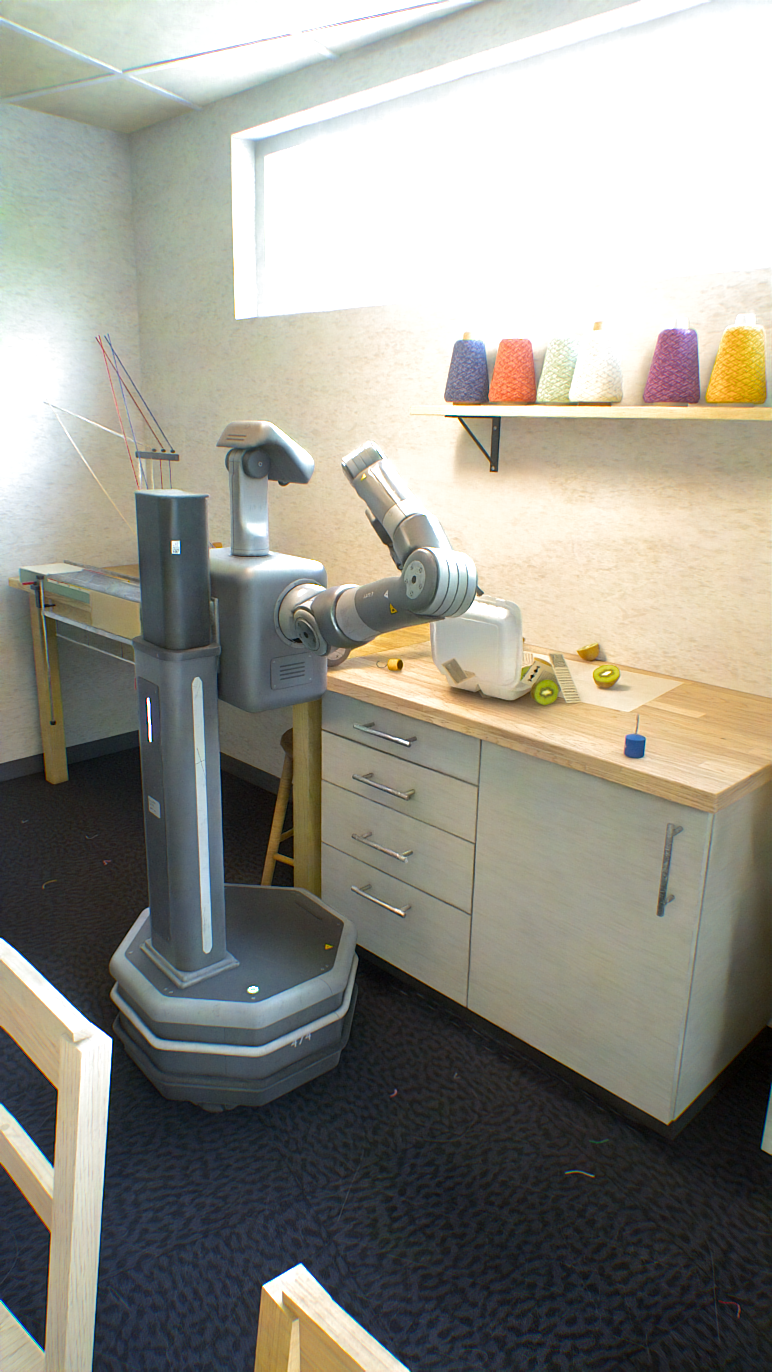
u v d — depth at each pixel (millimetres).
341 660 2097
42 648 3221
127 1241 1516
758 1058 1988
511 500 2346
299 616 1573
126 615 2585
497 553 2410
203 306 3091
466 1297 1432
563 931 1755
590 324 2097
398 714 1966
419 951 2063
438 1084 1890
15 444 3160
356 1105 1827
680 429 1993
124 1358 1328
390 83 2369
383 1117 1797
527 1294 1439
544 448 2247
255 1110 1808
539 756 1678
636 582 2138
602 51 2049
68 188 3102
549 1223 1567
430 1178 1655
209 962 1797
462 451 2428
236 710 3407
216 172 2915
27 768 3445
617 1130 1777
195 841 1709
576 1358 1342
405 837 2024
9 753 3387
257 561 1662
